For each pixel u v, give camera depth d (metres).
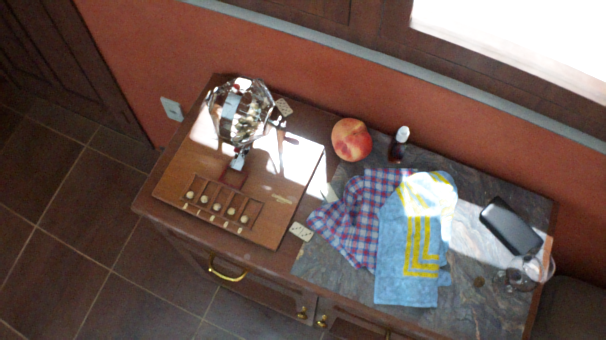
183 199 0.965
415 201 0.938
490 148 0.964
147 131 1.809
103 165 1.919
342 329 1.312
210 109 0.888
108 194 1.859
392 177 0.990
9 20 1.455
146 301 1.664
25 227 1.791
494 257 0.922
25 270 1.707
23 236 1.773
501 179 1.005
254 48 1.025
